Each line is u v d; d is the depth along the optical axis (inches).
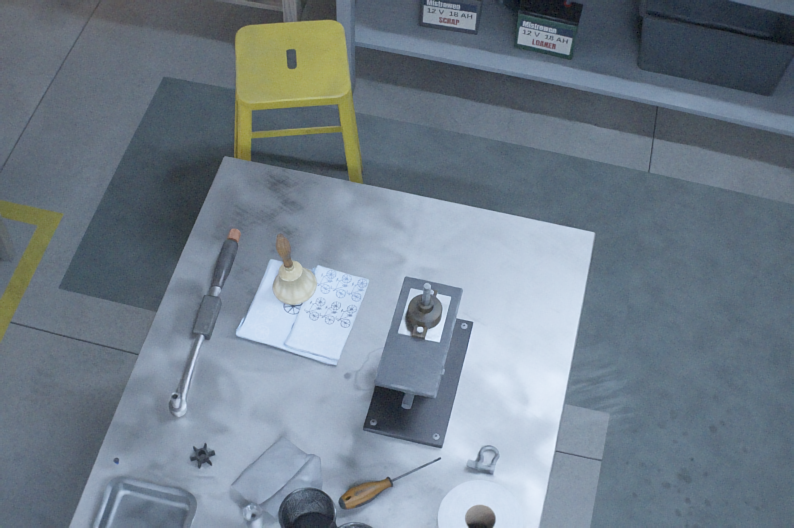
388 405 78.32
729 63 129.73
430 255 86.18
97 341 120.36
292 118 139.07
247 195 89.00
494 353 81.46
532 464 76.56
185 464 75.83
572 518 110.36
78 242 127.70
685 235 130.53
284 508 70.69
